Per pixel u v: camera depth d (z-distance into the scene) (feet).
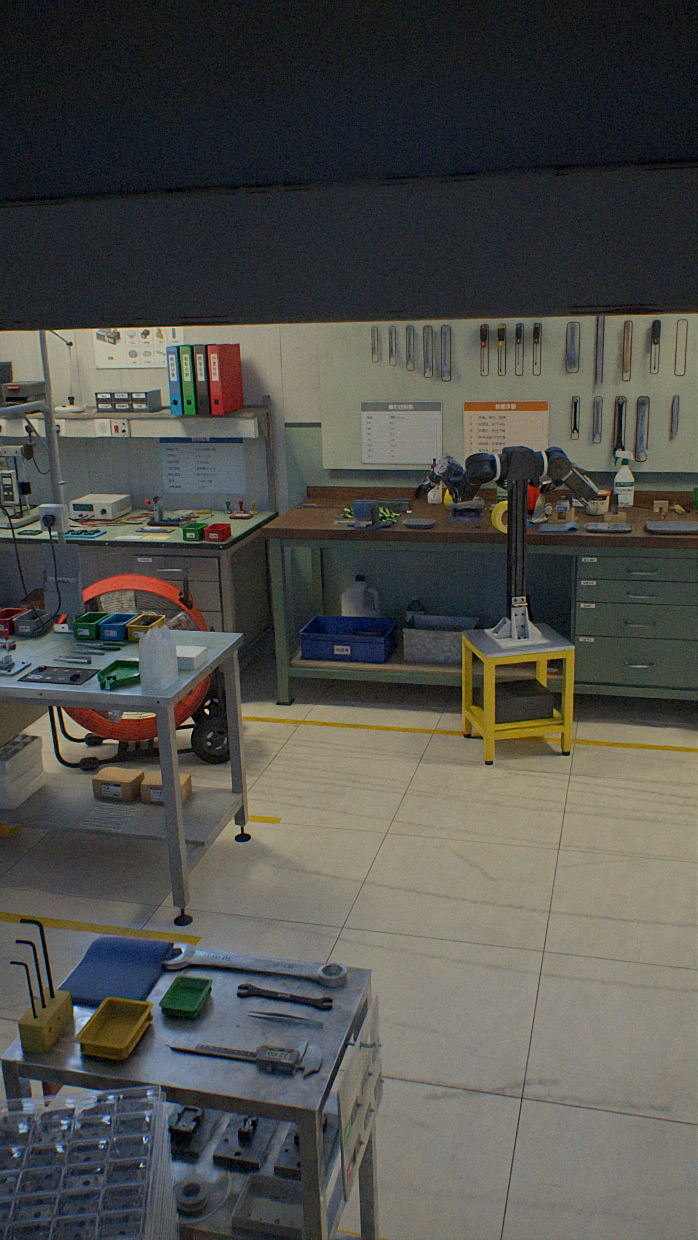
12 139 0.601
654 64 0.512
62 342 18.018
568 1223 7.179
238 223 0.517
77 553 11.742
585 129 0.527
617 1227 7.136
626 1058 8.689
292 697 16.698
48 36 0.579
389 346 16.564
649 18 0.507
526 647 13.847
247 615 17.201
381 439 17.008
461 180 0.487
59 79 0.584
